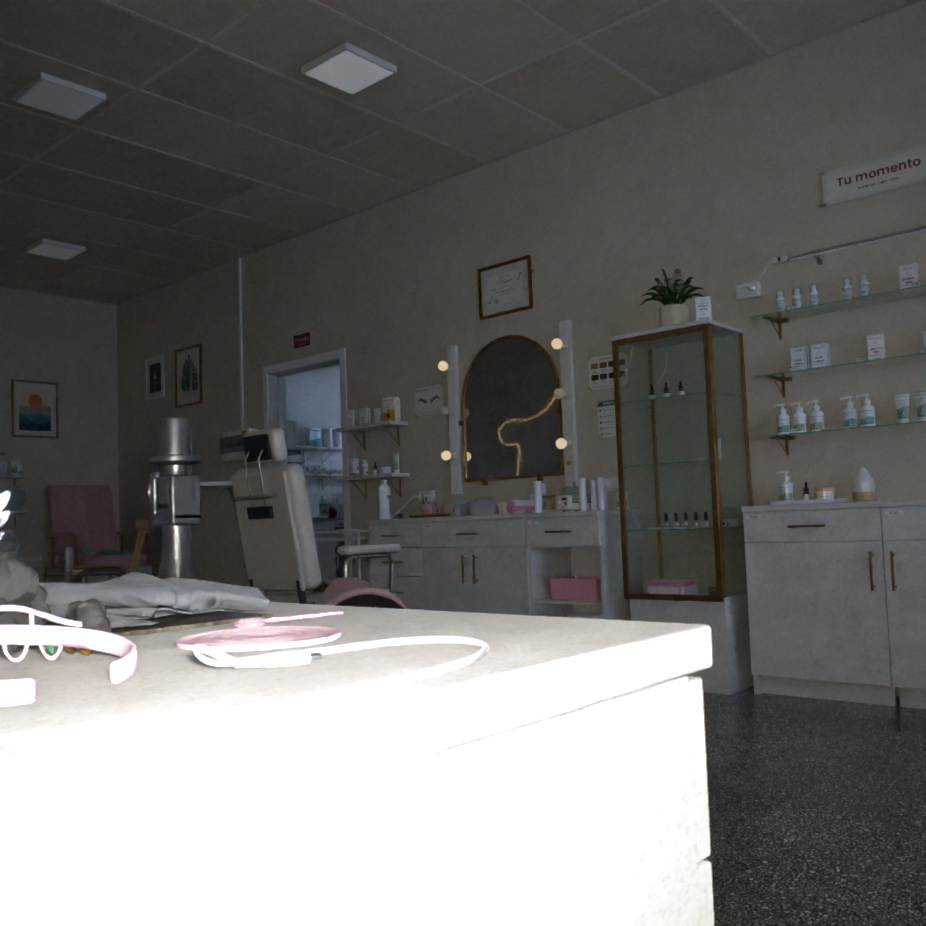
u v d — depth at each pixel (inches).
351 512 249.59
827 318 164.21
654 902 18.08
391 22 156.13
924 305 153.36
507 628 21.39
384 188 233.25
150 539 320.65
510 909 14.79
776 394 170.26
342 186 230.75
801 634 154.77
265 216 250.93
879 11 157.93
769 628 158.55
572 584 185.19
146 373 323.87
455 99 185.62
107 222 250.83
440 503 222.01
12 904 9.09
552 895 15.64
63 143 199.35
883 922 70.48
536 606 189.70
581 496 182.61
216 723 11.64
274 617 24.13
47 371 319.62
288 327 270.25
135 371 330.32
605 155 196.84
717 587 161.61
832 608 151.40
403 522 212.95
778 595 157.61
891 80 157.64
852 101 162.02
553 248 205.64
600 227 197.31
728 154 177.73
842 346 162.33
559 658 16.50
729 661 161.98
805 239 167.20
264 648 19.09
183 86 175.88
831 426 163.32
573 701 16.49
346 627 22.84
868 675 147.31
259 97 181.53
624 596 174.33
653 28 161.04
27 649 18.67
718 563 161.59
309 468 391.43
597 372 196.91
